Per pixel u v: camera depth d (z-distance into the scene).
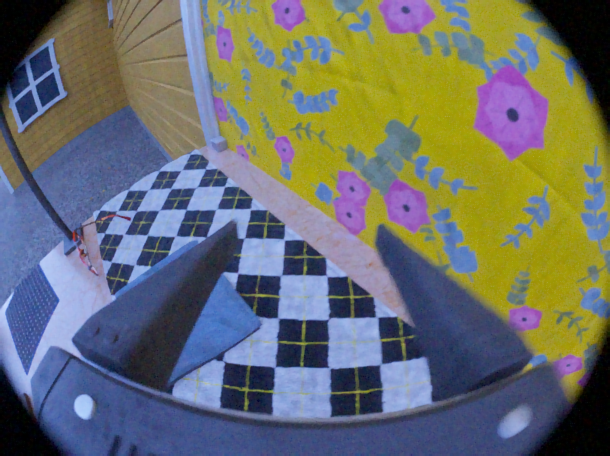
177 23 0.460
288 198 0.398
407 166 0.214
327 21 0.169
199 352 0.219
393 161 0.224
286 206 0.386
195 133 0.812
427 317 0.071
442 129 0.163
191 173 0.447
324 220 0.365
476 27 0.084
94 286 0.279
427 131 0.176
